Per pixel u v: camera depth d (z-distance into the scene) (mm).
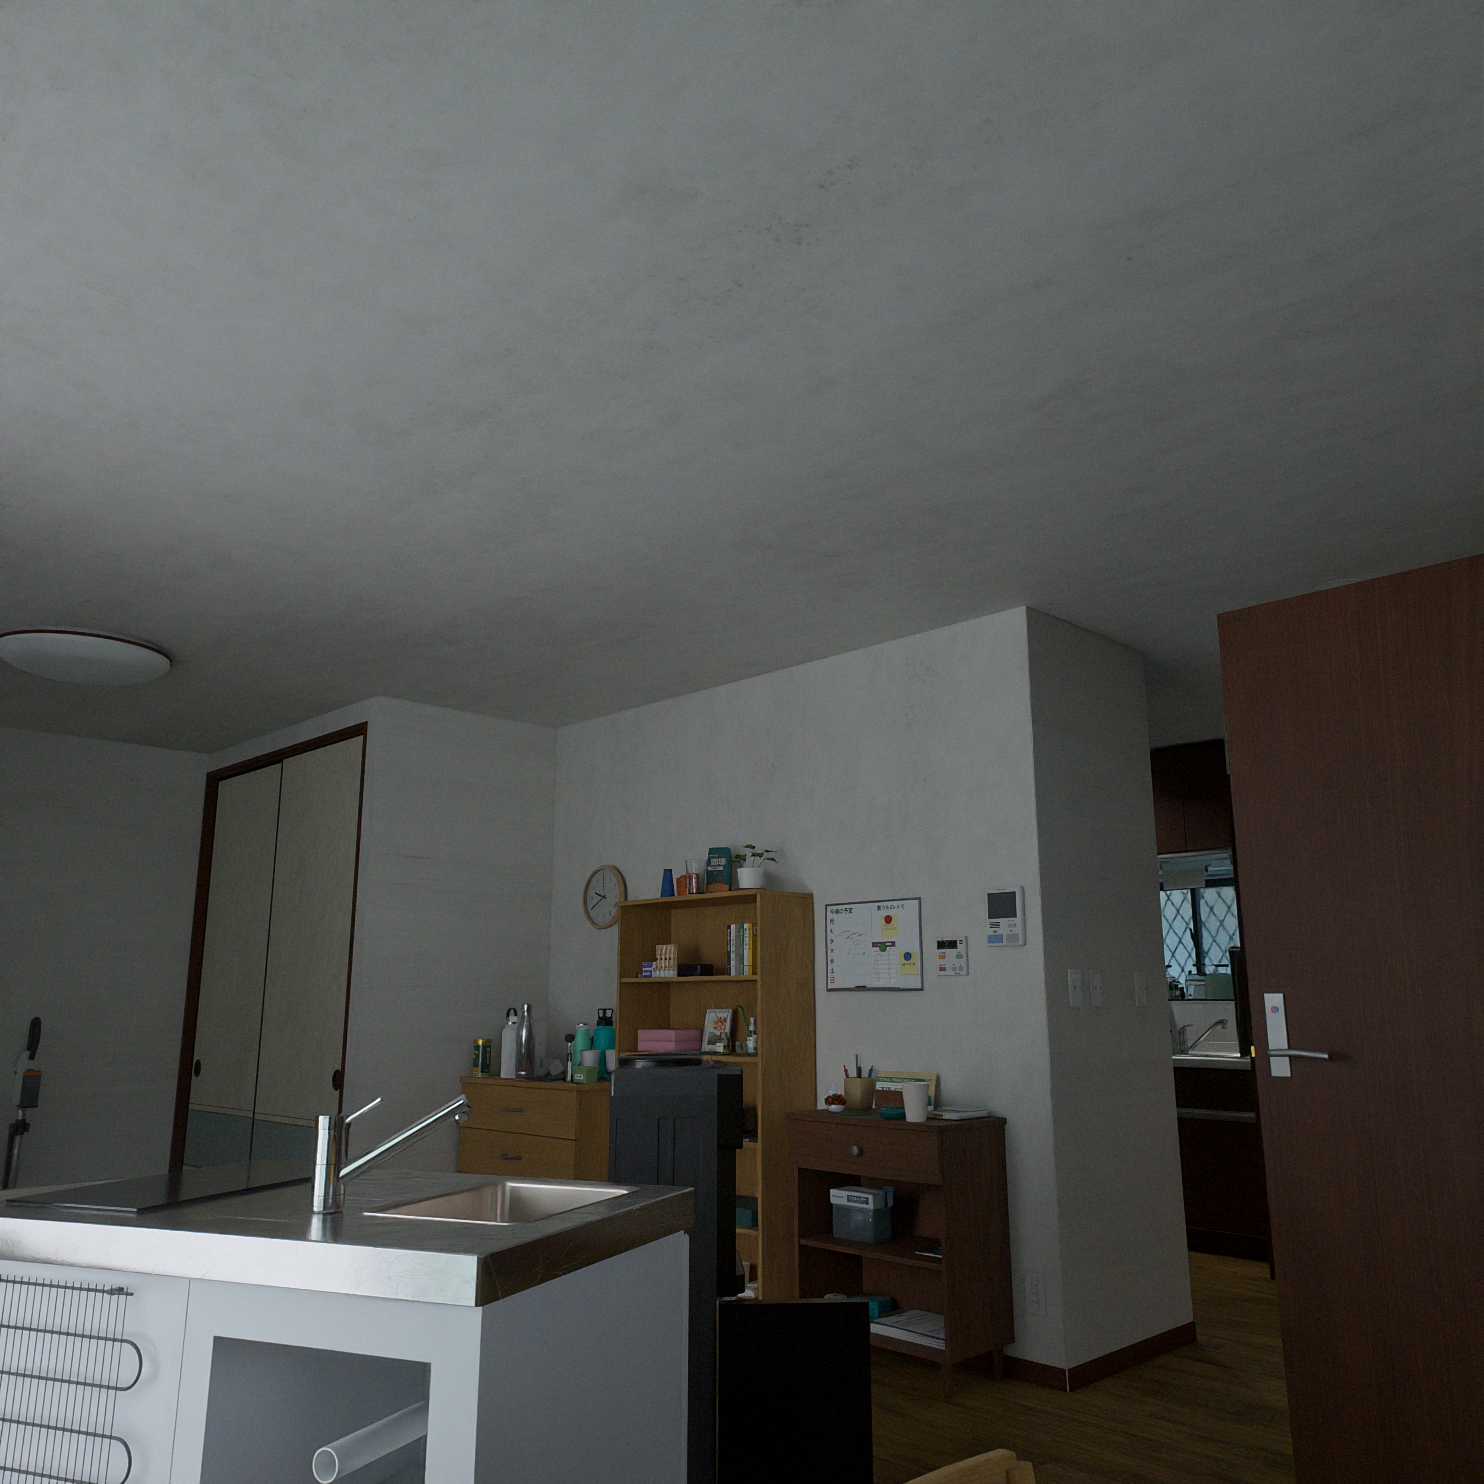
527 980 5572
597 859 5525
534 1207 2099
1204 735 6094
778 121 1846
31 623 4266
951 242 2138
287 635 4401
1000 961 3957
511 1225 1703
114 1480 1702
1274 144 1906
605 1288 1765
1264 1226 5395
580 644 4515
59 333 2433
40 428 2830
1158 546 3562
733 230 2102
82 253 2176
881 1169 3745
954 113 1832
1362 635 2660
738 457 2969
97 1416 1714
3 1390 1813
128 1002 6034
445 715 5469
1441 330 2435
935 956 4140
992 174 1965
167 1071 6115
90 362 2540
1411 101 1823
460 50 1713
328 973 5254
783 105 1814
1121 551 3600
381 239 2128
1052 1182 3721
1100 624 4295
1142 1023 4226
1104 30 1682
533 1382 1589
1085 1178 3830
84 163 1947
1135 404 2717
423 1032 5170
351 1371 1979
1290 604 2780
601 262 2191
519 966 5552
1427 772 2532
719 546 3547
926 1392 3586
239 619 4219
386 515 3321
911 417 2770
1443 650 2544
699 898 4557
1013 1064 3871
